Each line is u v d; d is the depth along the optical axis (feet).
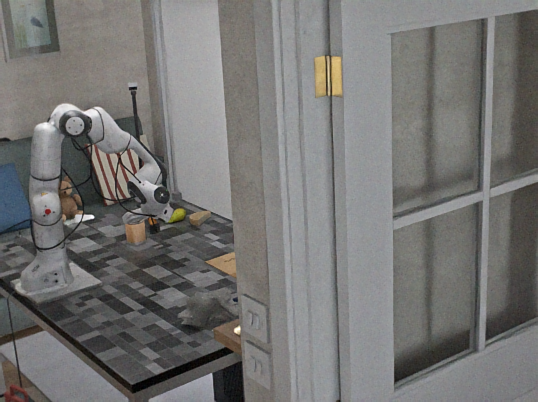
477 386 6.814
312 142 5.379
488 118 6.173
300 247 5.566
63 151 17.017
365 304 5.855
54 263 10.977
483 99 6.129
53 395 11.720
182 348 9.483
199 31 12.785
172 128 14.082
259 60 5.253
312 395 5.919
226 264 11.621
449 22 5.724
